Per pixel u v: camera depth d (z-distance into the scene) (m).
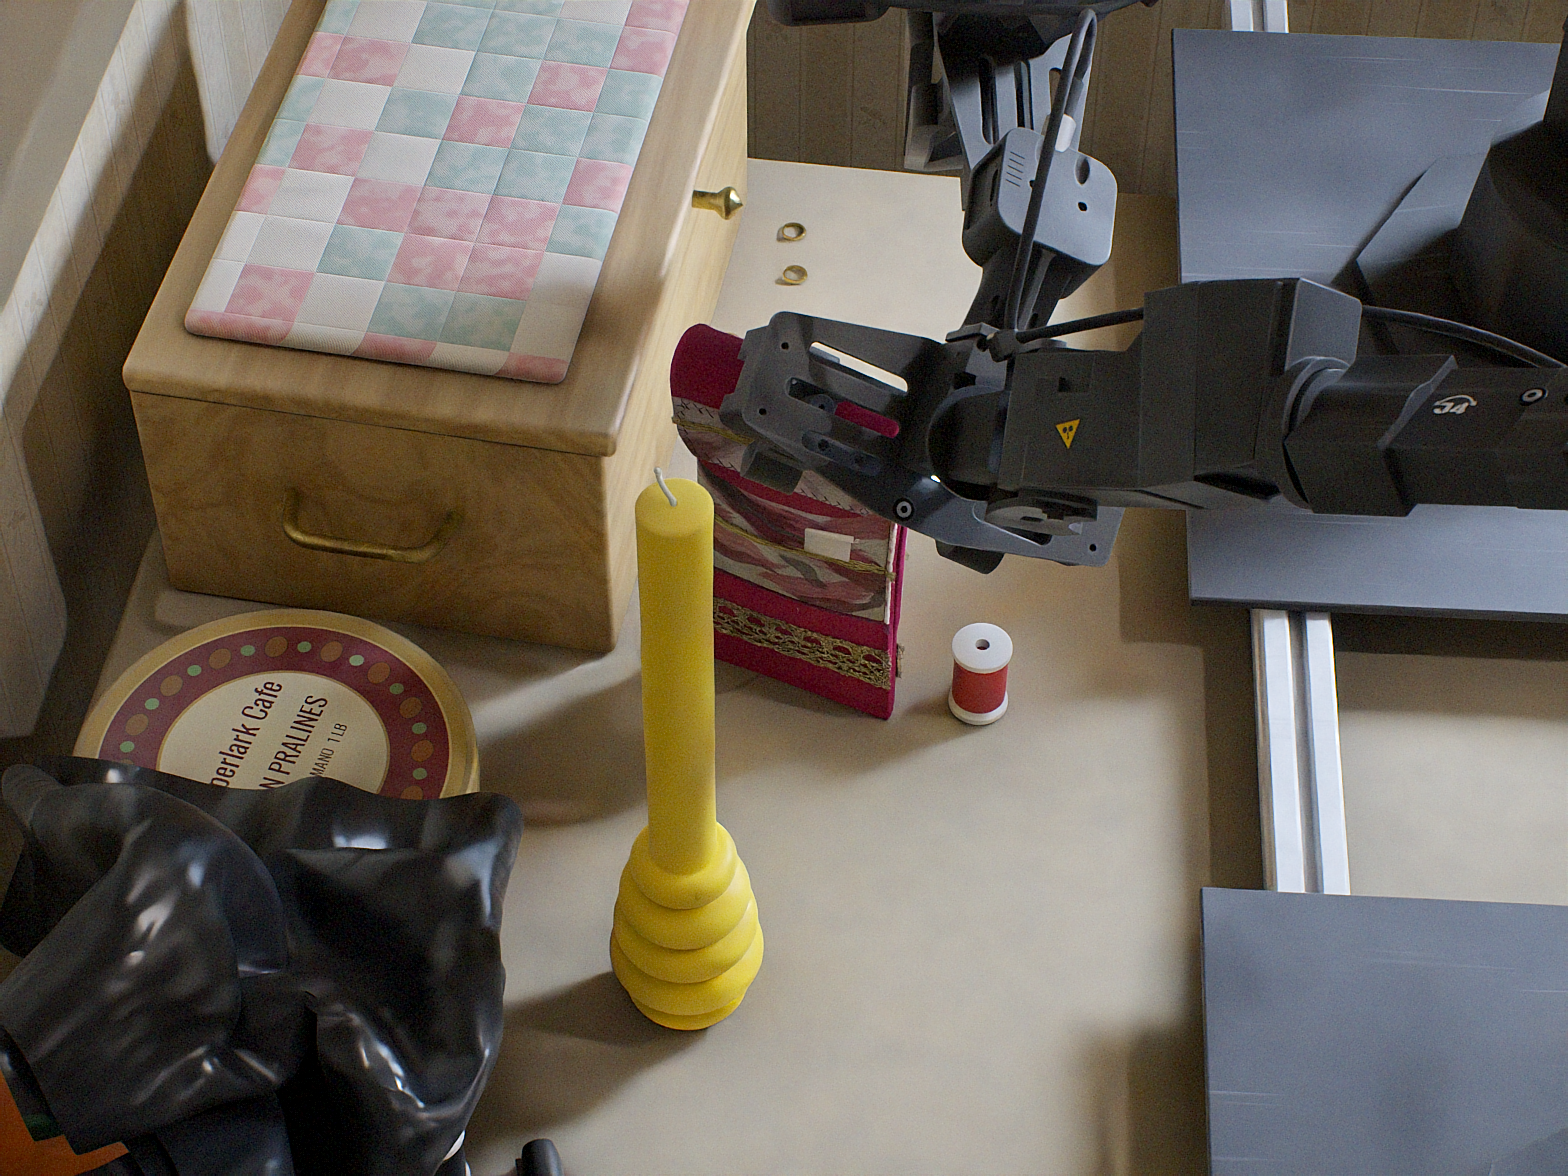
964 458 1.075
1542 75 1.571
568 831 1.308
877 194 1.565
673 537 1.036
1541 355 0.957
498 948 1.170
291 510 1.319
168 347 1.296
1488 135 1.541
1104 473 0.989
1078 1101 1.225
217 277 1.308
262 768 1.246
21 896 1.226
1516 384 0.912
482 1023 1.155
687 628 1.073
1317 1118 1.178
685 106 1.396
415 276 1.309
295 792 1.222
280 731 1.258
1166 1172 1.205
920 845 1.305
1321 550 1.363
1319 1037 1.201
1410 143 1.537
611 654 1.371
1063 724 1.347
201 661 1.281
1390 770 1.332
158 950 1.085
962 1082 1.230
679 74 1.410
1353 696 1.358
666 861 1.176
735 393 1.111
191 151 1.541
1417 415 0.921
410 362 1.286
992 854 1.302
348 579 1.365
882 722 1.347
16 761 1.374
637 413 1.341
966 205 1.120
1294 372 0.946
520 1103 1.223
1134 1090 1.228
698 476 1.288
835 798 1.320
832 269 1.530
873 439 1.116
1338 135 1.541
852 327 1.113
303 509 1.335
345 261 1.315
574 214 1.335
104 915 1.083
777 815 1.314
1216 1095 1.184
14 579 1.346
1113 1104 1.224
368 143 1.363
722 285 1.522
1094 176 1.122
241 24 1.605
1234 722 1.348
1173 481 0.969
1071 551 1.142
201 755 1.250
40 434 1.360
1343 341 0.968
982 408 1.068
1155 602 1.392
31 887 1.223
